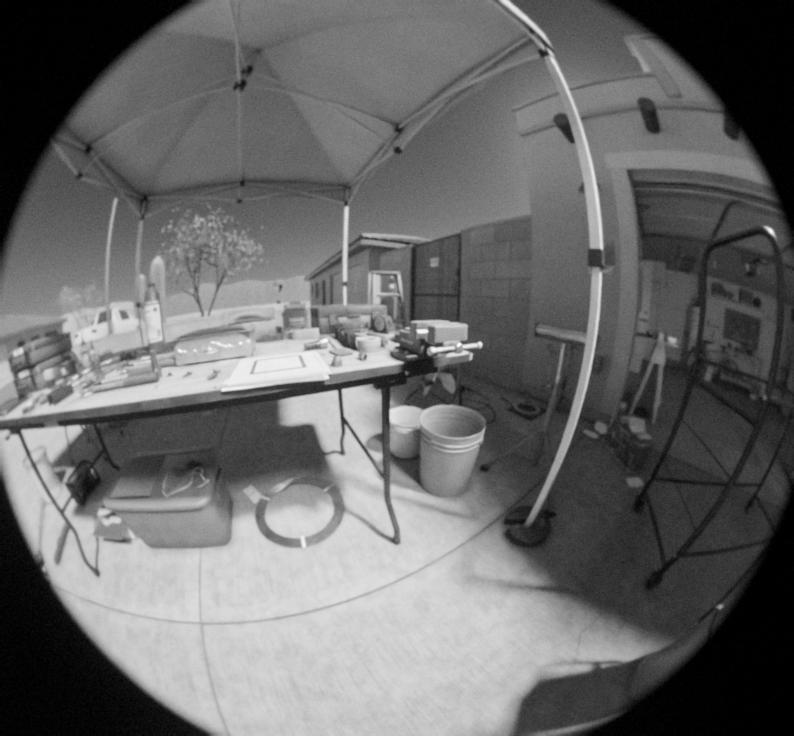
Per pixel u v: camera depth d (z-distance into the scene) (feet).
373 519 2.797
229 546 1.892
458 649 1.017
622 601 0.817
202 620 0.774
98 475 1.509
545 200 5.085
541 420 5.360
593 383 4.919
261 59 1.538
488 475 3.633
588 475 3.154
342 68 2.053
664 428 3.818
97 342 5.760
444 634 1.209
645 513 1.840
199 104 1.794
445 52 1.444
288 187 6.044
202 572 1.360
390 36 1.236
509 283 7.026
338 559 2.117
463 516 2.817
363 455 4.244
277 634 1.009
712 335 7.002
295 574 1.802
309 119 3.802
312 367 1.436
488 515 2.782
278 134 3.960
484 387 7.728
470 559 2.115
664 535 1.258
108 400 0.671
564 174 4.224
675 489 1.882
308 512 2.793
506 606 1.407
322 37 1.216
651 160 1.817
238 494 2.826
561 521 2.384
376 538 2.483
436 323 1.505
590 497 2.647
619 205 3.215
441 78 2.082
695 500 1.340
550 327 2.885
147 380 0.989
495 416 5.725
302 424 5.203
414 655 0.994
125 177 1.821
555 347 5.911
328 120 3.736
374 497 3.216
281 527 2.440
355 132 4.092
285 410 5.815
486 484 3.421
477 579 1.826
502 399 6.741
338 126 3.928
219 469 2.320
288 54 1.550
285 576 1.742
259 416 5.364
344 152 5.051
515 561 1.965
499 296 7.490
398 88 2.510
